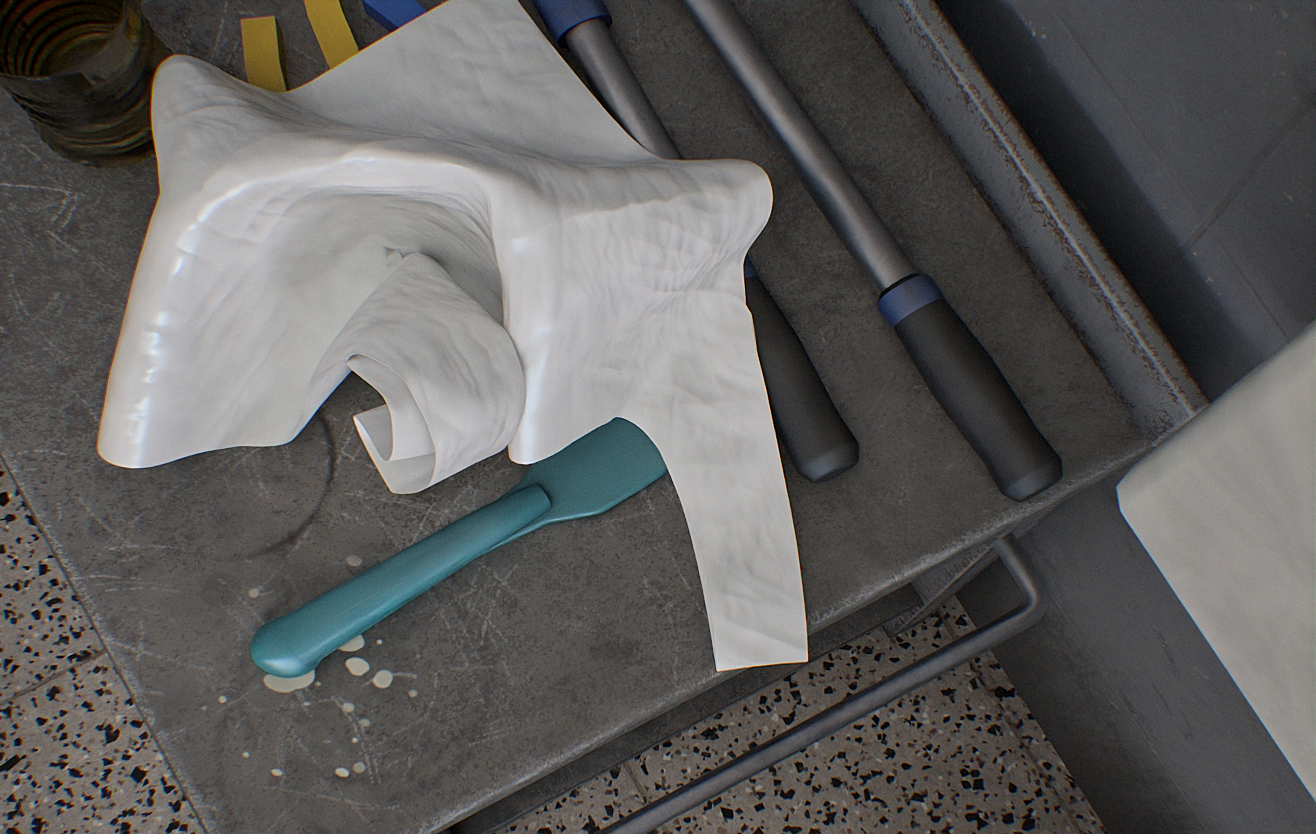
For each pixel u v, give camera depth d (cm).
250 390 88.7
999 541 94.2
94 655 167.4
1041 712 162.3
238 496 89.1
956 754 165.5
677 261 82.7
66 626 168.0
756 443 87.5
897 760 165.4
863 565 88.4
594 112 90.9
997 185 89.2
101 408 90.1
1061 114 89.2
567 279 80.3
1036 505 89.1
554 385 83.0
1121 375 87.8
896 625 160.4
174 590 88.2
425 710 87.0
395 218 86.7
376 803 86.0
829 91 93.5
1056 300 90.3
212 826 85.8
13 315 91.1
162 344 82.8
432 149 78.8
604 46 91.4
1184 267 85.9
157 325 82.2
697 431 88.2
